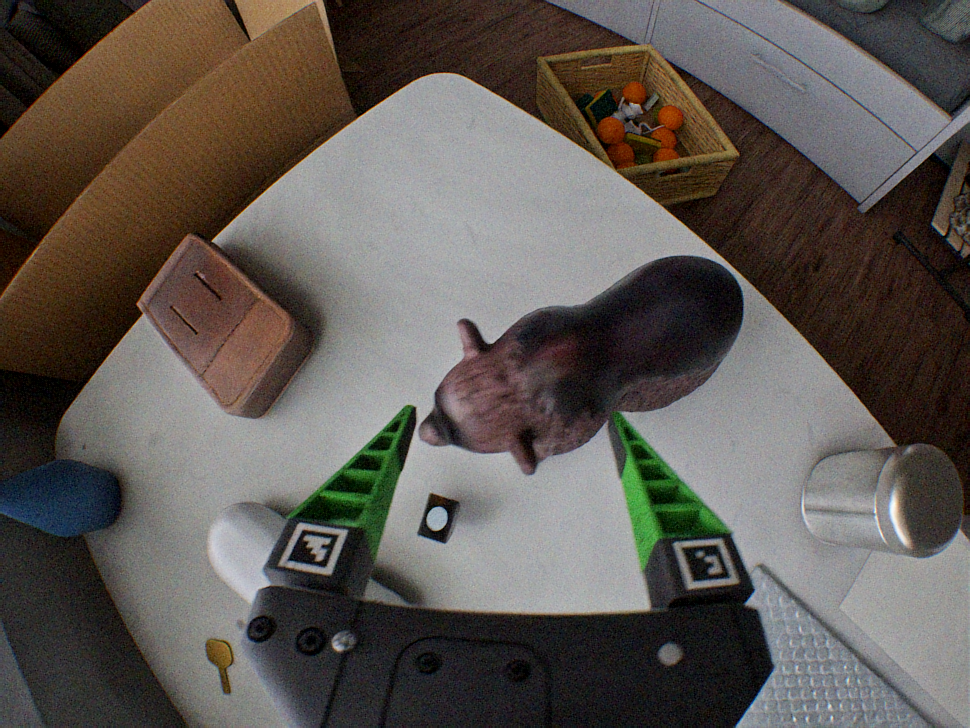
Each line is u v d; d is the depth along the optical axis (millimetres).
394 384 280
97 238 286
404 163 331
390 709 71
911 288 949
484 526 250
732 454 244
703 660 76
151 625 245
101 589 303
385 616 92
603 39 1335
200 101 278
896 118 746
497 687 76
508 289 290
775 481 235
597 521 243
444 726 68
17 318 256
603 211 300
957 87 577
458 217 310
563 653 83
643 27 1210
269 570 107
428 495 258
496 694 74
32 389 382
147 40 392
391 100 357
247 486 270
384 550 251
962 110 591
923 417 843
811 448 237
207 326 262
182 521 267
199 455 280
